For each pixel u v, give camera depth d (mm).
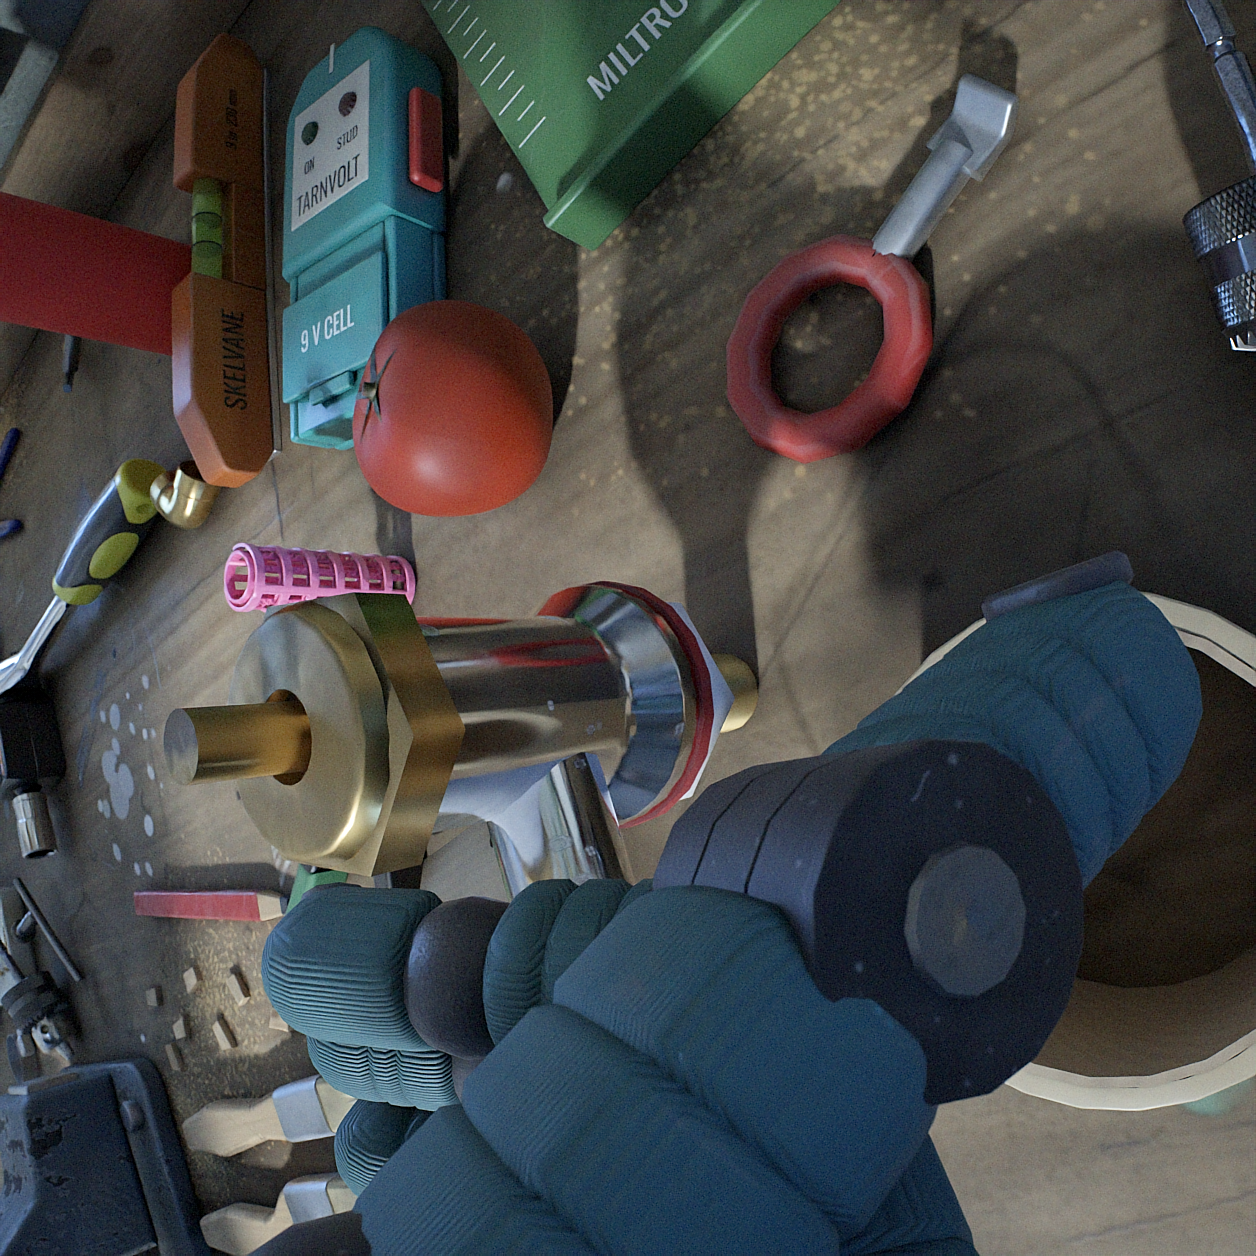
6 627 612
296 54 381
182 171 358
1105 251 182
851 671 221
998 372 198
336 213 303
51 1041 520
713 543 245
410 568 316
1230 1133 165
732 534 241
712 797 51
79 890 525
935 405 208
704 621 247
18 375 611
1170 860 176
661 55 238
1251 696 167
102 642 492
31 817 511
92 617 502
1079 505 188
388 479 247
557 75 264
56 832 548
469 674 145
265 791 139
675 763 180
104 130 452
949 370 205
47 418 563
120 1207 443
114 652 480
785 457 232
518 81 276
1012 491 197
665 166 249
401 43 298
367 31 298
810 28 222
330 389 301
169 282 381
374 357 253
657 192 256
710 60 221
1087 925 186
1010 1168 193
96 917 508
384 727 126
